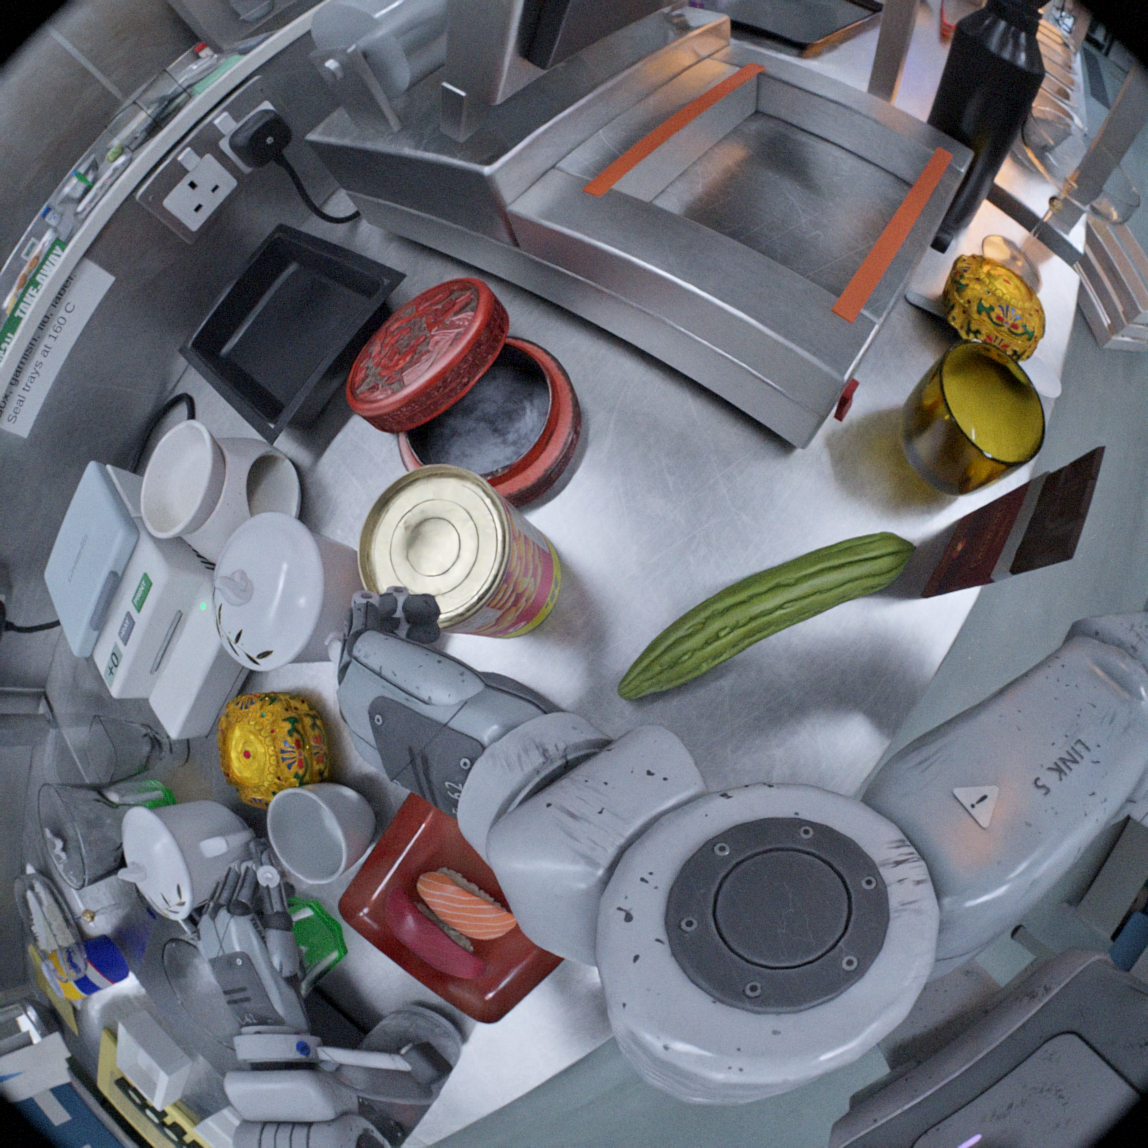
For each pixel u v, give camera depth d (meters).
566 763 0.115
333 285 0.397
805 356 0.219
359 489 0.365
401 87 0.262
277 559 0.249
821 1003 0.052
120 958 0.351
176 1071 0.300
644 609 0.320
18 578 0.344
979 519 0.257
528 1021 0.294
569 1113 0.999
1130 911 0.693
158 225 0.294
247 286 0.391
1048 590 0.985
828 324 0.218
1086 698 0.089
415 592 0.234
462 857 0.317
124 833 0.257
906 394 0.306
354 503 0.364
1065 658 0.103
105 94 0.665
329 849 0.315
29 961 0.426
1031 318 0.237
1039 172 0.296
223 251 0.375
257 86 0.243
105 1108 0.425
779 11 0.378
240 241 0.383
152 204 0.254
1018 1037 0.110
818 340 0.218
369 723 0.141
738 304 0.227
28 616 0.374
